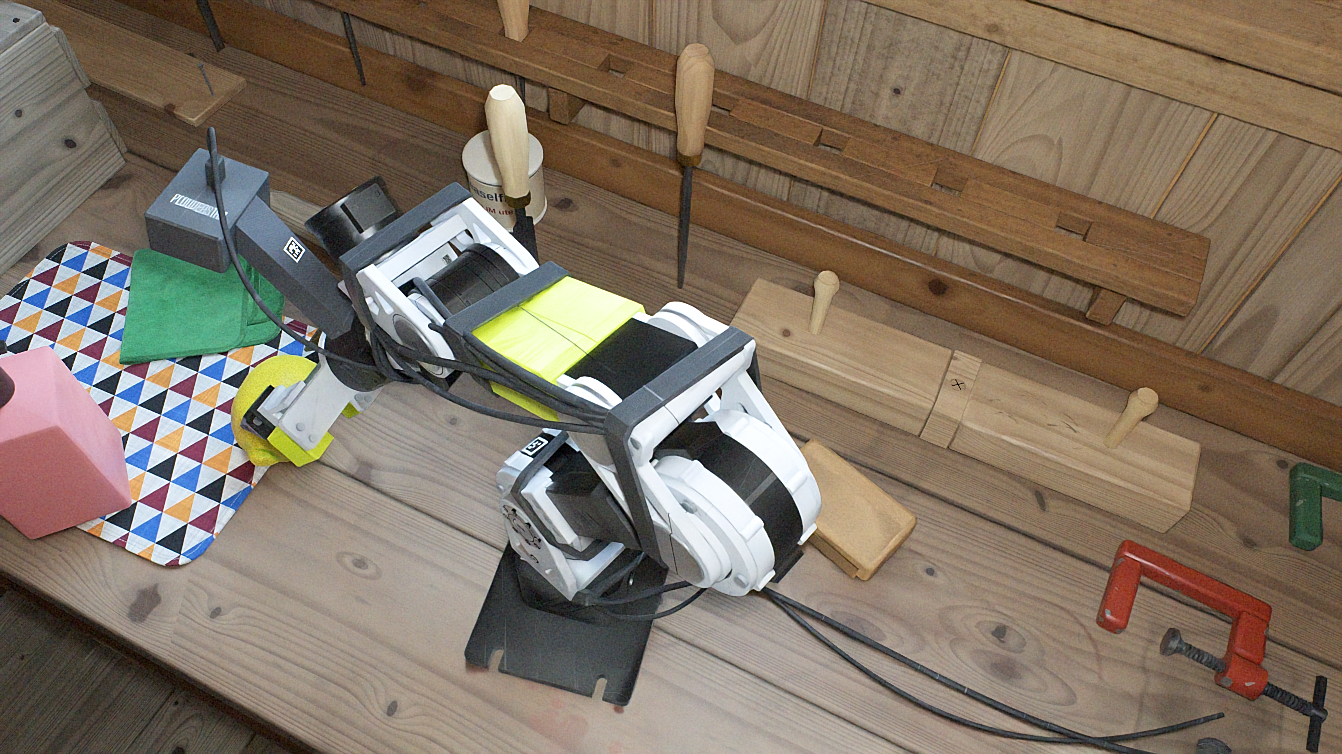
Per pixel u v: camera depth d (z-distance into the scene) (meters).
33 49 0.867
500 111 0.701
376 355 0.609
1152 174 0.744
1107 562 0.796
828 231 0.912
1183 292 0.724
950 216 0.762
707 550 0.464
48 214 0.943
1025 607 0.771
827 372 0.843
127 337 0.870
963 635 0.756
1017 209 0.767
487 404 0.860
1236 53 0.600
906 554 0.793
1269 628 0.769
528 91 0.984
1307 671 0.750
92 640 1.613
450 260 0.627
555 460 0.636
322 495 0.804
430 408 0.855
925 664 0.742
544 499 0.602
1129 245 0.749
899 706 0.723
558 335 0.500
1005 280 0.889
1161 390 0.873
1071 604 0.774
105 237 0.952
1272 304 0.780
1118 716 0.725
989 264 0.883
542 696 0.718
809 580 0.777
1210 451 0.860
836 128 0.812
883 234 0.913
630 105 0.828
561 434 0.638
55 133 0.918
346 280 0.574
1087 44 0.675
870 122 0.818
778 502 0.467
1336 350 0.786
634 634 0.737
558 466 0.634
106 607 0.744
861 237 0.907
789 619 0.758
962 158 0.797
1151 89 0.678
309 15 1.052
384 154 1.031
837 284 0.806
